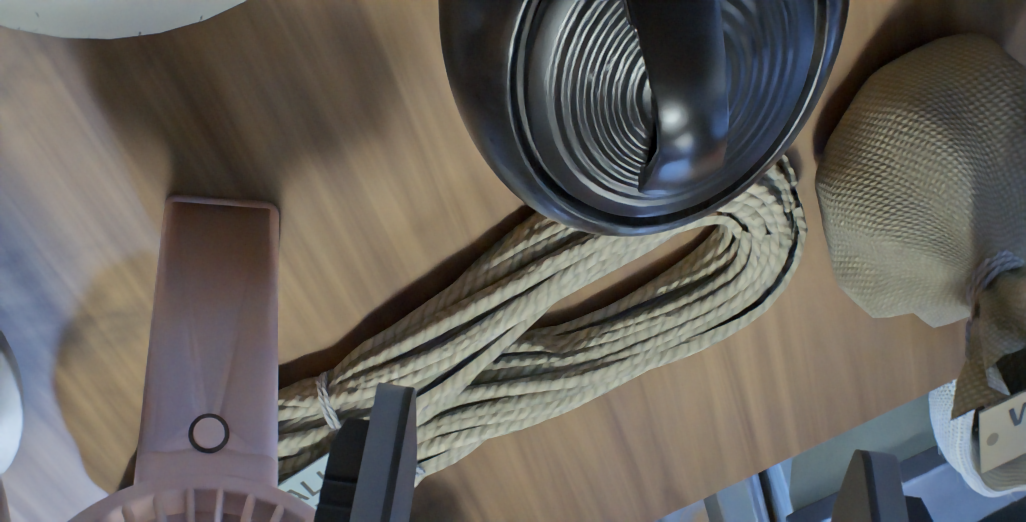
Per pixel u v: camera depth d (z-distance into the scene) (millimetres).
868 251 359
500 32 246
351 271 386
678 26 236
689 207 287
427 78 346
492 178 374
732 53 249
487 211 382
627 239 365
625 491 491
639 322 403
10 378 372
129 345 387
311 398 397
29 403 394
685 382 455
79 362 387
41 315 372
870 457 177
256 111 341
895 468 176
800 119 275
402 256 387
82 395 397
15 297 365
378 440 175
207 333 318
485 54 251
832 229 372
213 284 331
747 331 444
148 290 374
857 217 354
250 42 327
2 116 325
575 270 369
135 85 328
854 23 364
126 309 377
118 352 388
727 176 276
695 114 240
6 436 383
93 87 325
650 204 277
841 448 1382
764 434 486
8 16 285
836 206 363
